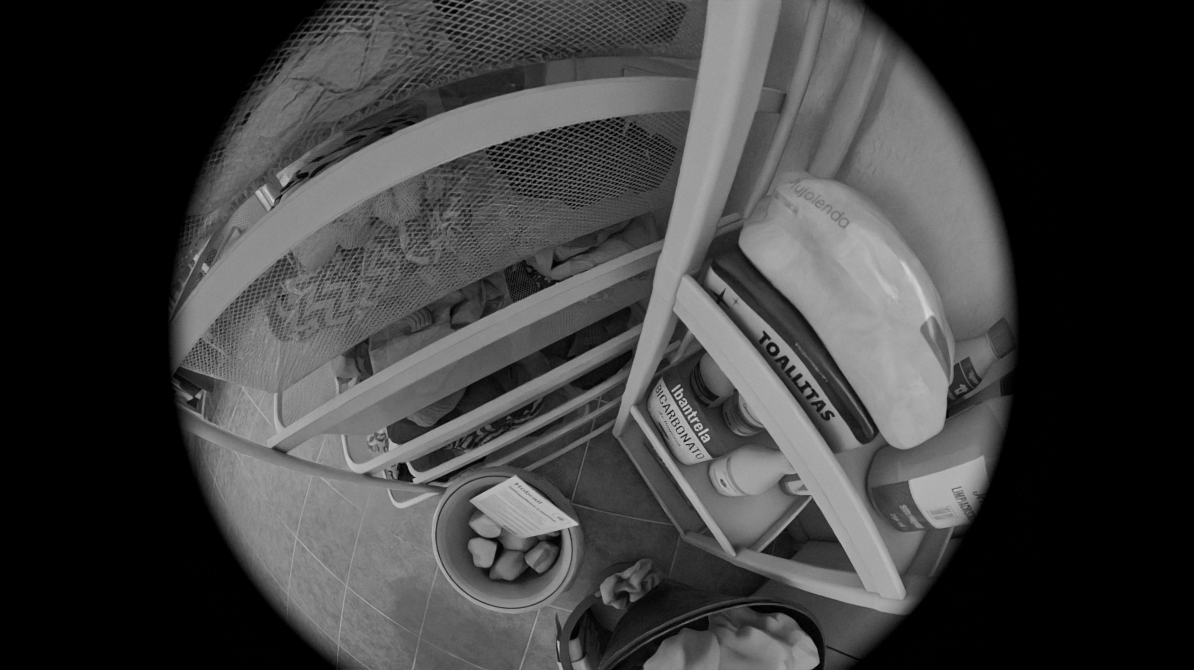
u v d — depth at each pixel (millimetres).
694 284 194
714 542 438
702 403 485
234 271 67
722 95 96
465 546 458
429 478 431
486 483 477
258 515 502
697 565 603
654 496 718
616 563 619
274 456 149
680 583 375
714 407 497
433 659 396
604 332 492
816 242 124
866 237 98
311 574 455
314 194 81
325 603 406
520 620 517
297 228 84
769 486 299
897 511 102
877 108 153
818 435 136
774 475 280
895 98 125
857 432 120
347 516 616
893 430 94
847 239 105
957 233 131
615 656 170
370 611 447
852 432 124
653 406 449
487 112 103
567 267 310
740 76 84
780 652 128
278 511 548
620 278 271
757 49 72
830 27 130
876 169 198
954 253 143
